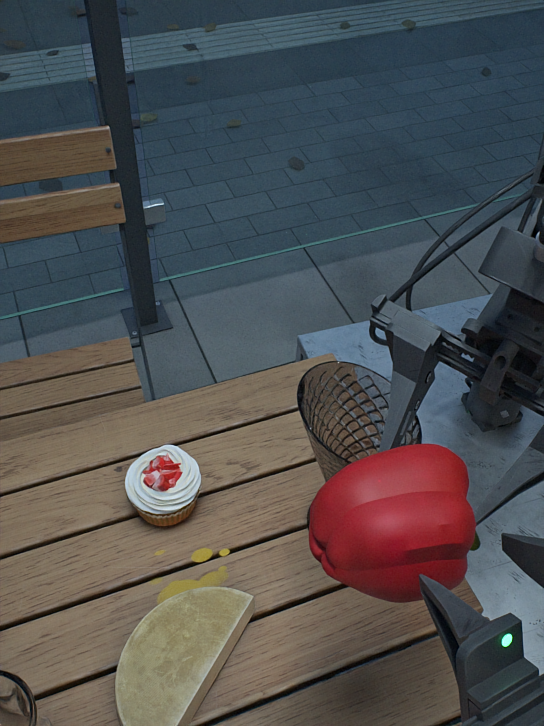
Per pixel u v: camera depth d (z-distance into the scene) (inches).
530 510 30.69
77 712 21.26
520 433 33.43
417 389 16.70
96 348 45.75
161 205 63.57
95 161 39.10
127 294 75.63
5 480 26.52
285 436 28.23
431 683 22.10
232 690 21.80
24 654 22.34
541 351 15.62
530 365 16.05
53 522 25.42
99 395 43.34
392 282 78.13
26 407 42.42
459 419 33.88
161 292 75.99
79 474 26.81
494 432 33.43
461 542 14.14
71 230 40.84
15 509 25.73
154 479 24.55
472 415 33.82
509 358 15.54
